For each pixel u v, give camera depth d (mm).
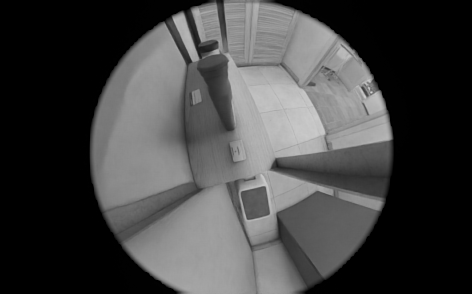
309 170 120
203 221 213
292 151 794
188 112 283
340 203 362
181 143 244
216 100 121
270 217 716
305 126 828
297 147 799
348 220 192
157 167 129
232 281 109
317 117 847
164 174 144
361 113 927
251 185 560
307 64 564
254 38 482
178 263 55
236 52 669
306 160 124
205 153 264
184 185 197
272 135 813
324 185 63
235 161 246
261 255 505
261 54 732
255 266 384
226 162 261
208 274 81
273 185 757
